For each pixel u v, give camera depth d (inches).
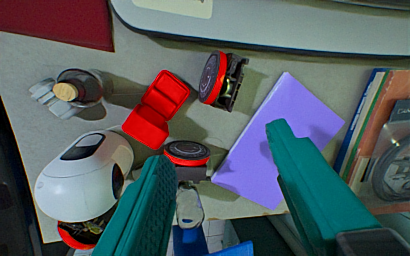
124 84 10.68
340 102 14.50
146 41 10.21
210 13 8.99
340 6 10.32
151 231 3.60
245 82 12.24
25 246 13.35
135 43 10.13
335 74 13.55
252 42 9.89
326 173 2.64
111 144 9.54
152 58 10.54
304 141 3.27
